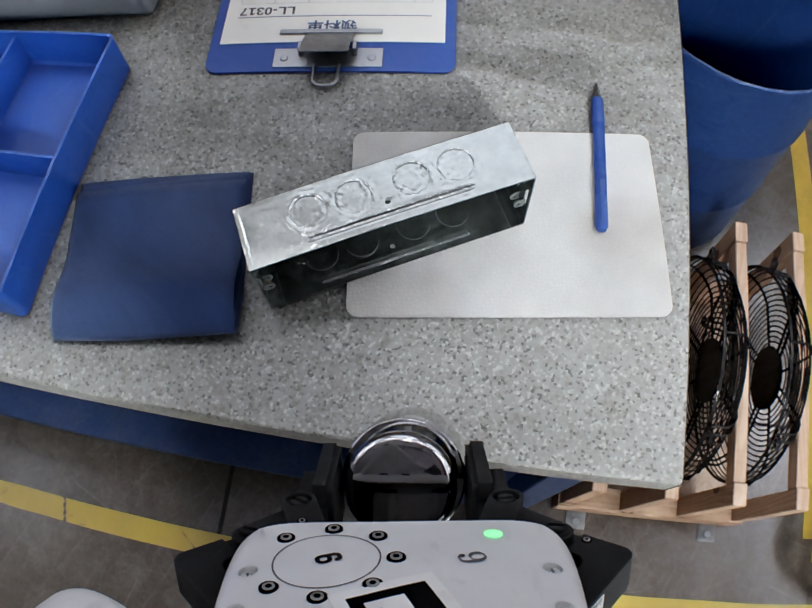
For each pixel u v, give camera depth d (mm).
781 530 1285
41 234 535
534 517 231
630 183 554
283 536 198
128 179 579
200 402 509
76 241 556
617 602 1260
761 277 1265
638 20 618
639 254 532
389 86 599
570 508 1282
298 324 527
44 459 1400
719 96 1002
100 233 556
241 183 565
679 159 564
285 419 503
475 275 531
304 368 515
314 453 1224
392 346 518
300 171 573
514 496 240
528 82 595
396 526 205
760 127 1039
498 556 184
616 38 610
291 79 606
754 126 1039
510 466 493
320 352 519
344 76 605
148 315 512
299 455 1223
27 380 521
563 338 515
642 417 492
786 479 1320
